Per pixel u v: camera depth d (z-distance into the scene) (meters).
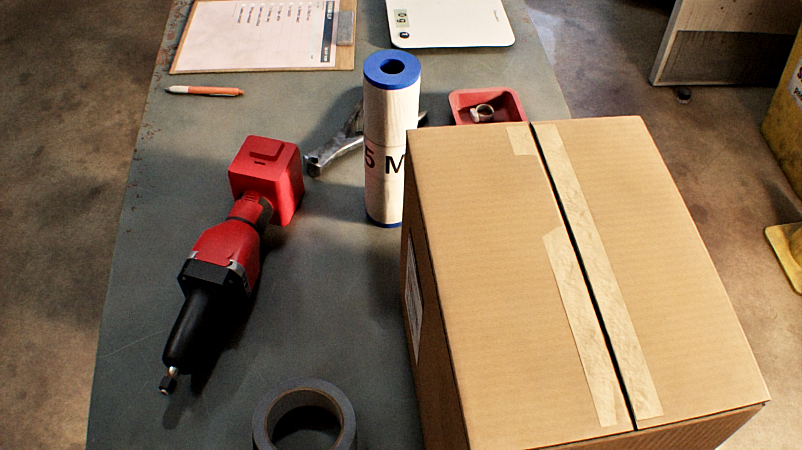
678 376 0.478
